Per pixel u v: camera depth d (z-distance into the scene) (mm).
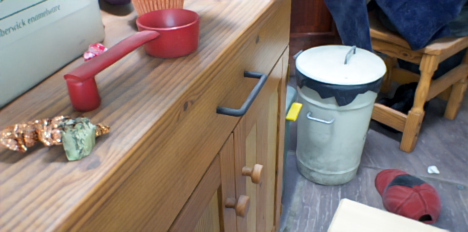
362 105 1257
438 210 1275
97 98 350
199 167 491
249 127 684
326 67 1243
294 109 1139
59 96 372
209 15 560
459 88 1710
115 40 488
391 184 1352
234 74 559
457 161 1552
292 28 2033
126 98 366
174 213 443
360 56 1297
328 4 1582
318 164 1408
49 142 284
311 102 1286
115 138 313
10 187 268
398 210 1289
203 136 487
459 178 1469
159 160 387
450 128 1740
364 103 1258
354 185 1451
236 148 629
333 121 1283
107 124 330
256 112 712
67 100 365
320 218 1322
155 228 404
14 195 261
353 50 1302
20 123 306
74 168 283
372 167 1538
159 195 400
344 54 1304
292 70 2155
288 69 909
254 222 883
